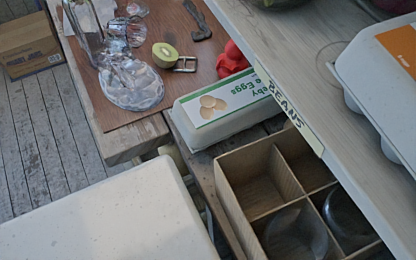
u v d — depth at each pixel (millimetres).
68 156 1688
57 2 914
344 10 373
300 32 356
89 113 720
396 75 233
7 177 1633
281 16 370
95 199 555
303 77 325
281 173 565
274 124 697
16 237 524
